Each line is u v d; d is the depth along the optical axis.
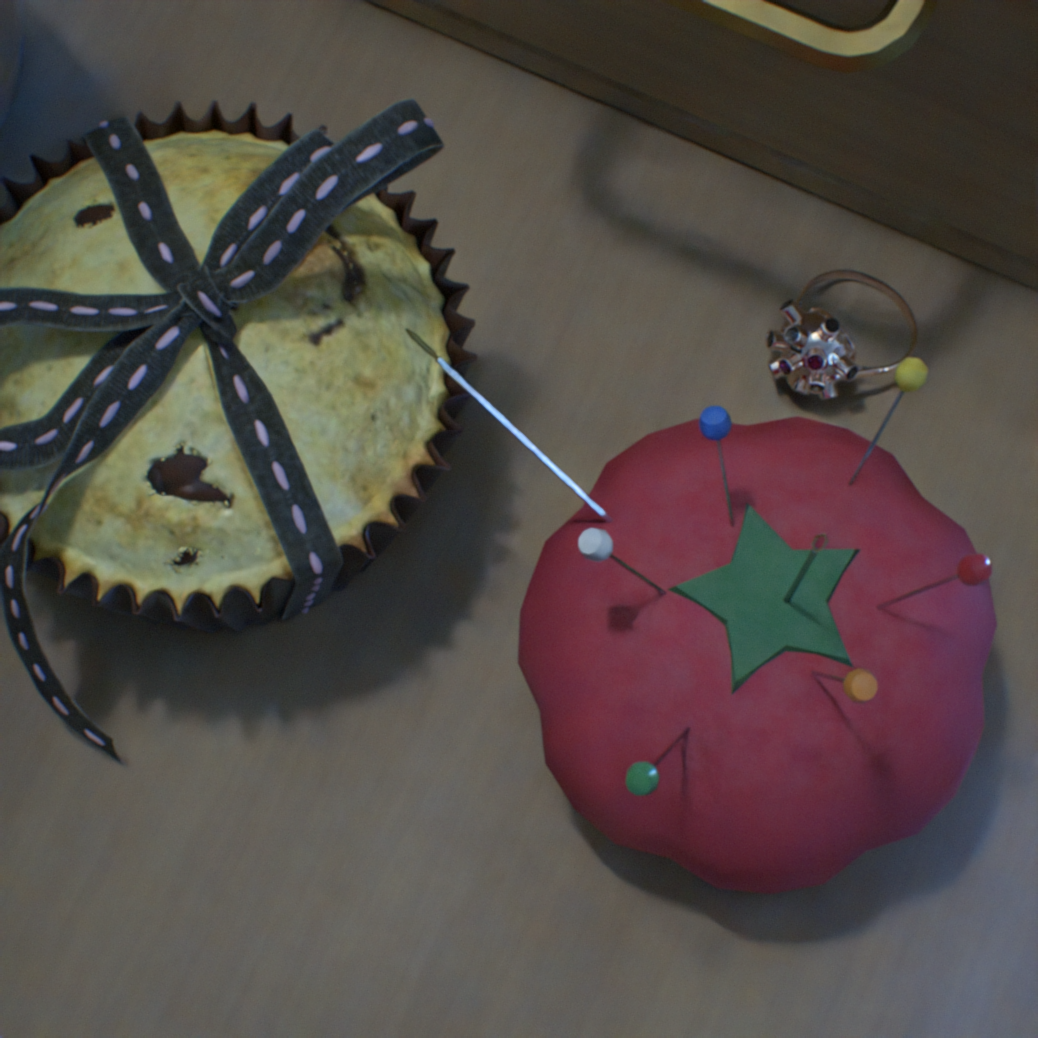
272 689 0.377
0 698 0.376
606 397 0.394
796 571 0.340
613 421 0.393
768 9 0.334
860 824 0.343
